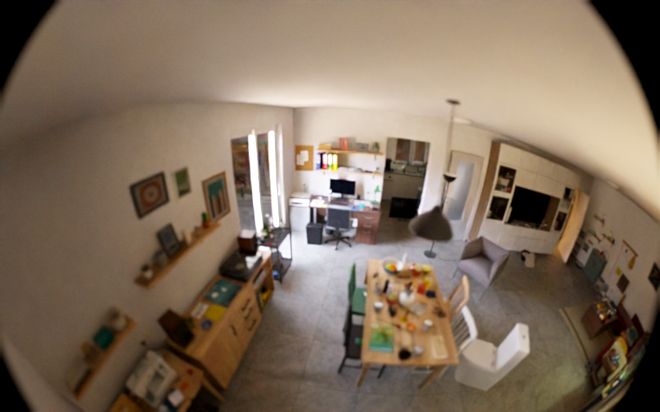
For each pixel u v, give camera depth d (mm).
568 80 180
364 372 1629
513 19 130
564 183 2778
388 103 2168
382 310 1923
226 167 2255
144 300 1241
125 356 940
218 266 2302
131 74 396
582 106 230
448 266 3665
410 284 2067
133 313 1112
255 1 229
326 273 3547
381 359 1453
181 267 1696
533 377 1336
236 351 1877
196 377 1190
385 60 603
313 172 4539
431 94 1120
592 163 952
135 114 979
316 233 4160
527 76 314
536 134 1270
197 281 1931
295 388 1815
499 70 377
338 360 2145
